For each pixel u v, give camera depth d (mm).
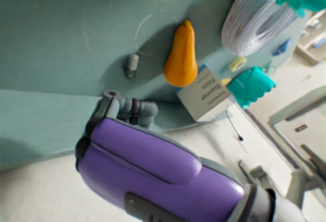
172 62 278
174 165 75
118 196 87
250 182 590
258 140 1356
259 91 629
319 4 180
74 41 185
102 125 81
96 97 287
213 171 79
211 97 395
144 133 83
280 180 935
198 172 77
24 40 157
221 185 74
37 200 159
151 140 80
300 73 2285
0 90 183
